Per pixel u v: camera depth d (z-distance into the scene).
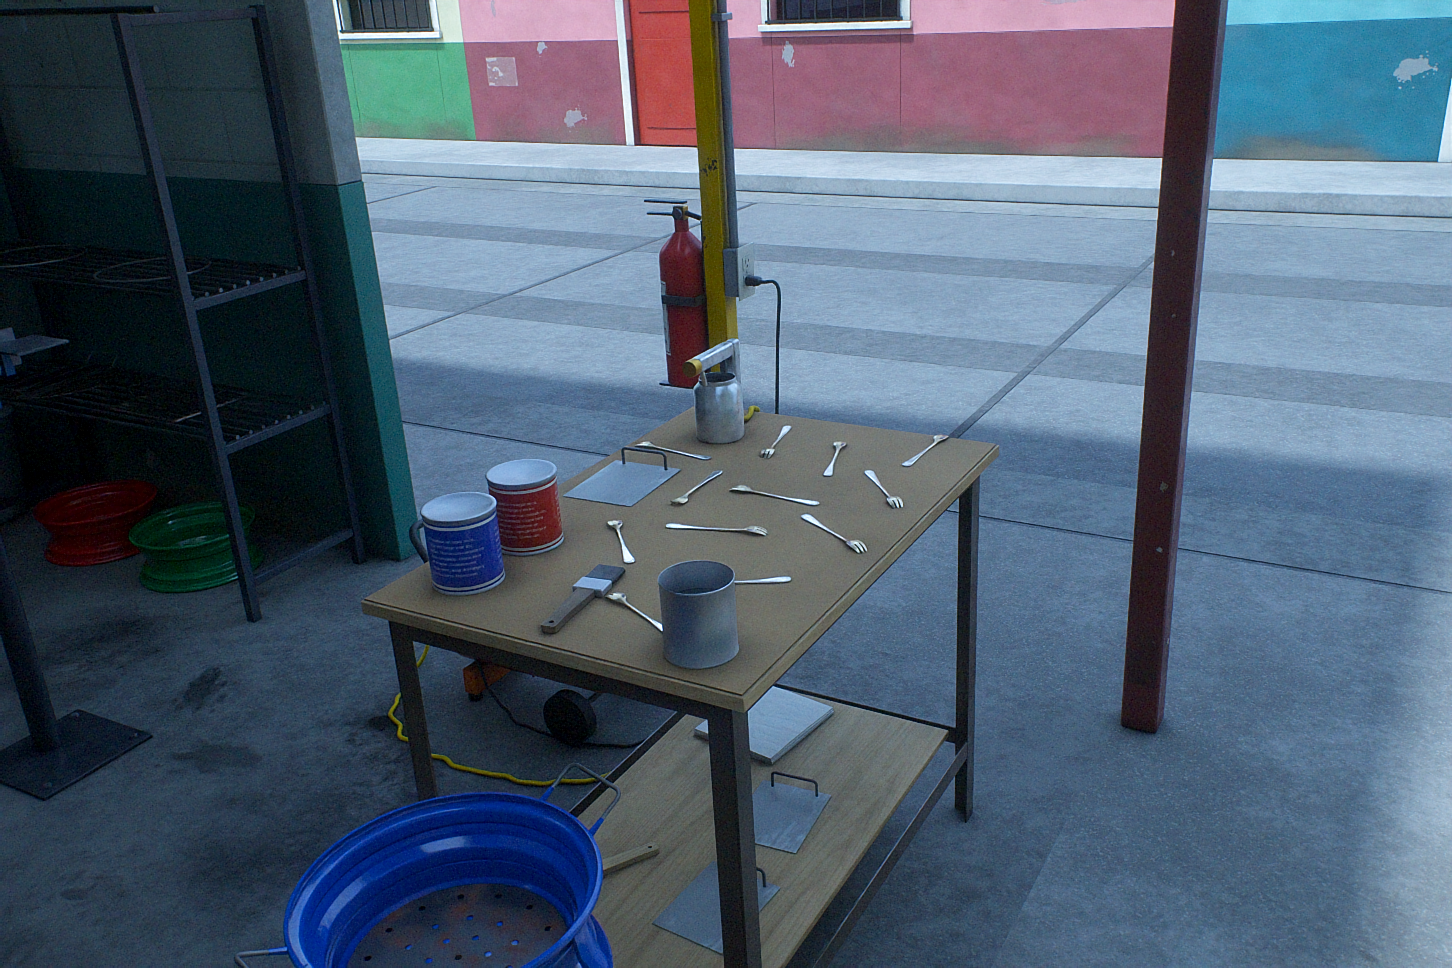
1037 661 3.274
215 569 3.931
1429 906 2.407
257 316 3.943
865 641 3.411
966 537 2.487
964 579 2.523
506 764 2.970
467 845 1.675
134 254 3.925
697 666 1.696
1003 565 3.786
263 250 3.825
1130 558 3.788
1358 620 3.390
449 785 2.906
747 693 1.641
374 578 3.922
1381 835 2.596
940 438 2.424
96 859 2.734
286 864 2.680
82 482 4.732
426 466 4.789
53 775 3.015
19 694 3.053
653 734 2.695
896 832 2.671
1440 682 3.100
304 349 3.892
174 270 3.309
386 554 4.044
